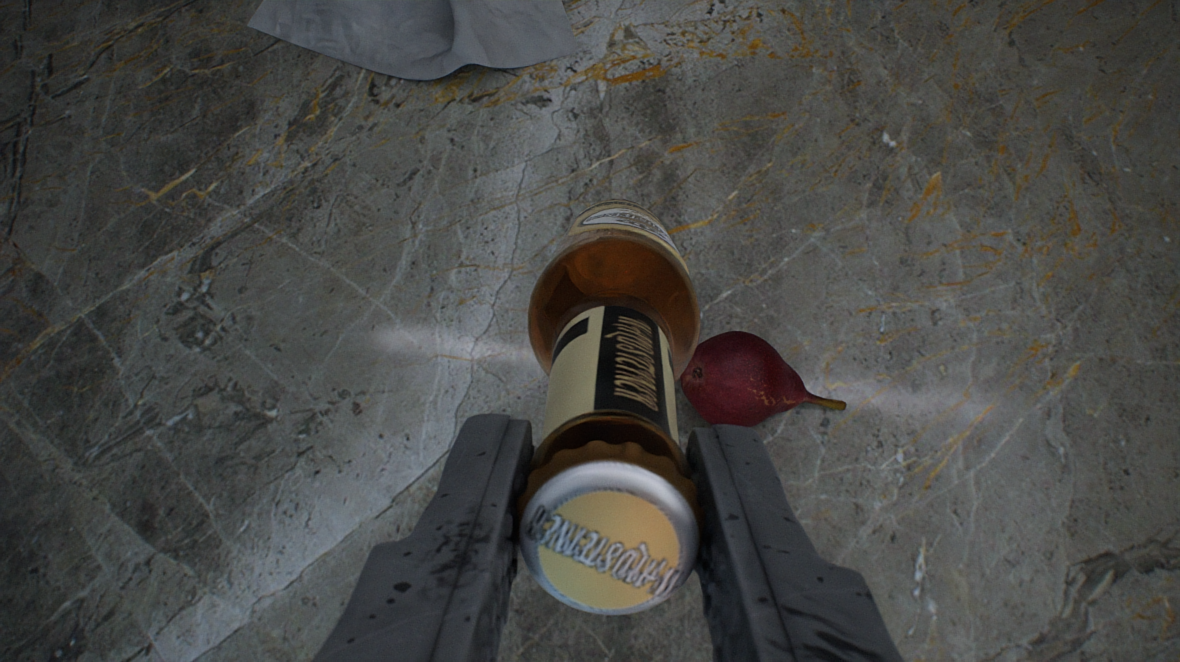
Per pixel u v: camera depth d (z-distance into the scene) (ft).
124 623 1.400
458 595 0.205
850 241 1.572
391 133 1.728
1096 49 1.693
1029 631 1.308
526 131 1.709
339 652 0.180
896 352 1.487
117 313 1.615
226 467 1.488
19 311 1.630
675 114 1.701
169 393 1.547
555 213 1.635
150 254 1.658
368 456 1.479
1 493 1.497
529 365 1.522
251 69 1.812
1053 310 1.498
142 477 1.491
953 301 1.516
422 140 1.717
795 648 0.186
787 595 0.206
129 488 1.485
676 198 1.630
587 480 0.240
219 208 1.687
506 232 1.626
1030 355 1.470
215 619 1.393
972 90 1.677
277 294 1.608
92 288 1.638
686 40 1.767
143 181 1.723
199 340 1.583
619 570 0.252
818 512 1.395
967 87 1.680
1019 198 1.583
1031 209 1.573
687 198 1.628
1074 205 1.570
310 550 1.425
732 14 1.784
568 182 1.658
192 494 1.474
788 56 1.735
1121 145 1.610
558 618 1.359
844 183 1.618
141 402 1.544
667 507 0.241
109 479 1.494
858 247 1.567
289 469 1.479
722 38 1.763
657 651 1.331
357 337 1.564
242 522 1.450
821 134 1.662
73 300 1.631
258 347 1.570
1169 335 1.467
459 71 1.775
